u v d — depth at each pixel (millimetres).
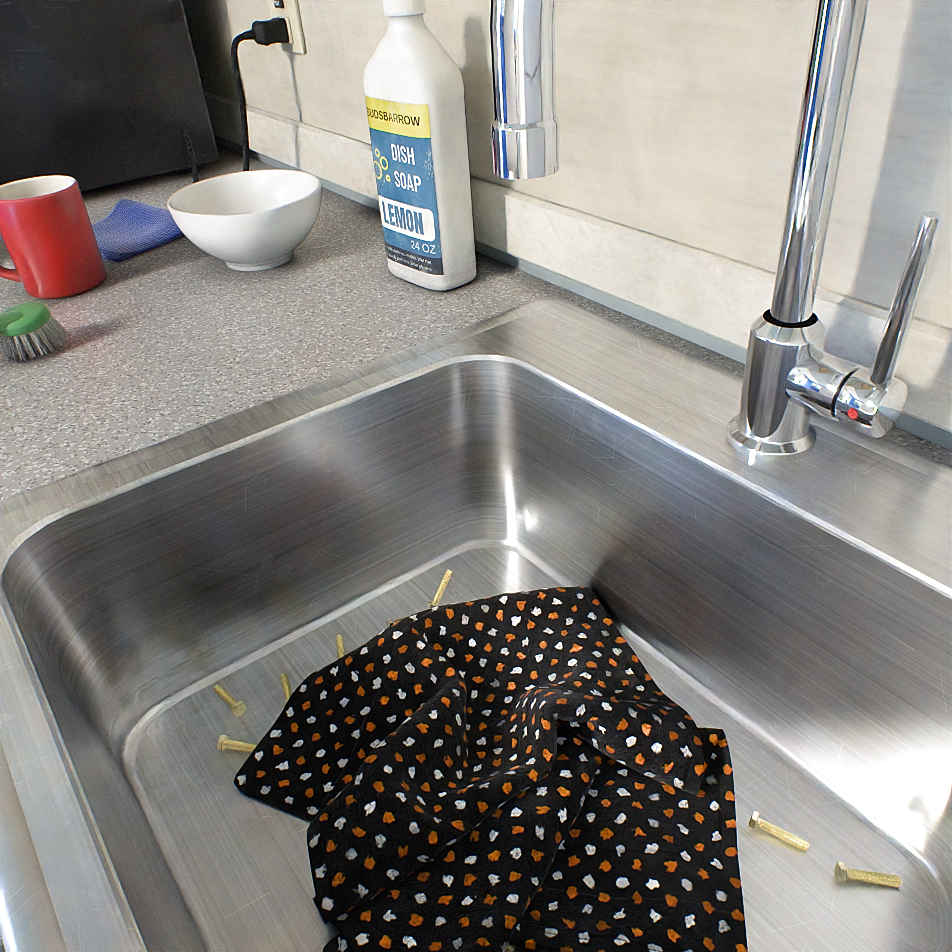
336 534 638
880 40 447
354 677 574
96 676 547
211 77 1212
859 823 493
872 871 469
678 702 573
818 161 416
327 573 647
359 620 657
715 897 455
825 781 514
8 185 787
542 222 716
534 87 291
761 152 531
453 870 468
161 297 785
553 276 752
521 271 782
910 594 422
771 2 487
